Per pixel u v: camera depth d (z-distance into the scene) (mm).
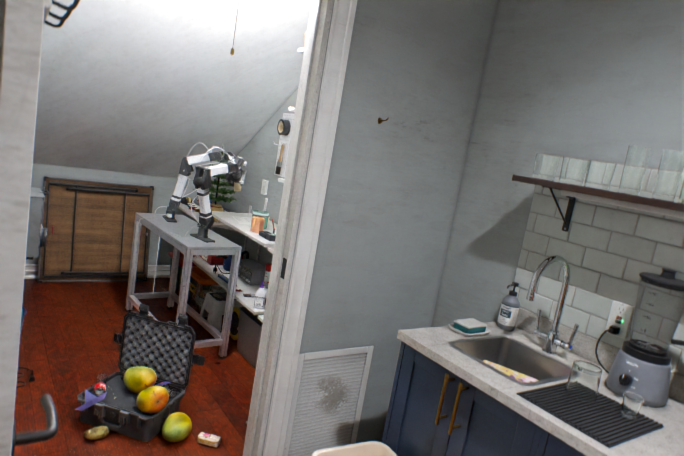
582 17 1938
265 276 3629
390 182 2158
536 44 2096
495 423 1498
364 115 2009
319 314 2106
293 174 1941
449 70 2200
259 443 2083
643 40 1753
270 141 4000
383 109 2053
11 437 691
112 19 2804
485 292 2245
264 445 2097
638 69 1762
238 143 4327
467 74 2263
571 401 1441
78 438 2341
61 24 1200
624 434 1301
